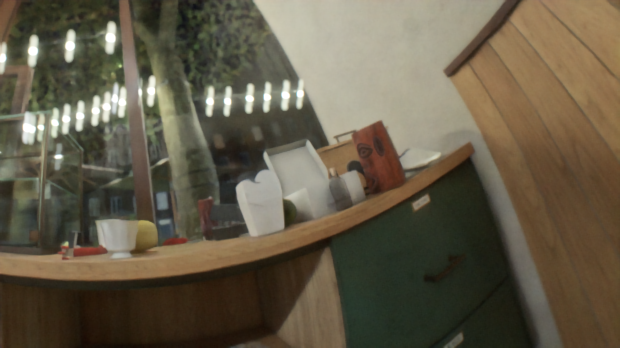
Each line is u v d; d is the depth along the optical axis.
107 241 0.468
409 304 0.211
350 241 0.345
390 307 0.228
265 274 0.662
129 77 1.471
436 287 0.200
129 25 1.734
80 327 0.708
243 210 0.507
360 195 0.424
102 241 0.734
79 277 0.393
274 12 1.679
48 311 0.554
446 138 0.450
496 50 0.252
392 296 0.240
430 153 0.378
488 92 0.288
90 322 0.722
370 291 0.268
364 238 0.337
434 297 0.189
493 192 0.235
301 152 0.713
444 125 0.462
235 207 0.638
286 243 0.368
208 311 0.695
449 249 0.230
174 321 0.692
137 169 1.149
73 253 0.460
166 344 0.629
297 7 1.371
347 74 1.011
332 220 0.368
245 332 0.598
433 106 0.513
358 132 0.465
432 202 0.312
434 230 0.275
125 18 1.785
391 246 0.303
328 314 0.303
